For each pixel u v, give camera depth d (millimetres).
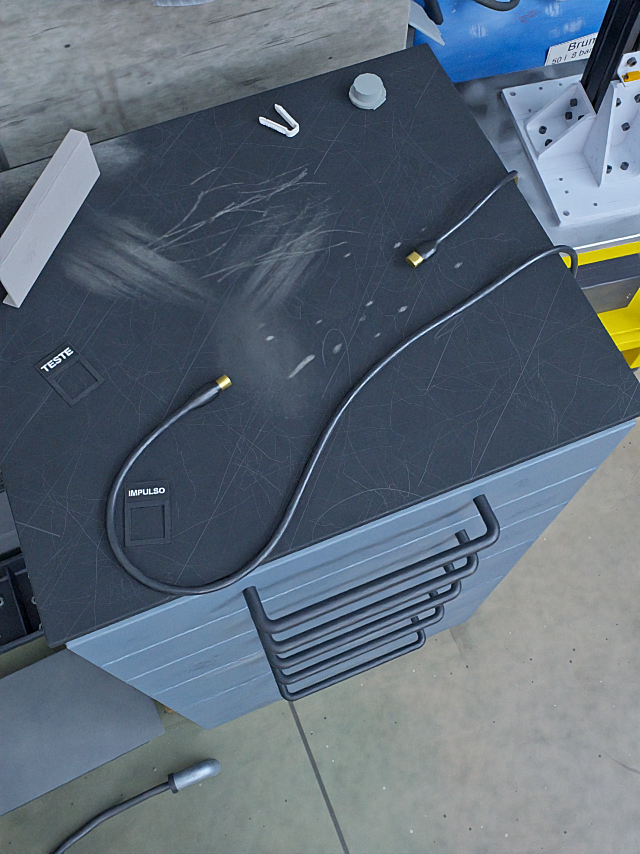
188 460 572
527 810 1267
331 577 660
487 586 1051
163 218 653
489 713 1322
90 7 669
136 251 640
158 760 1293
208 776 1257
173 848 1244
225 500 560
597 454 646
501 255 640
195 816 1262
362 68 716
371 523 577
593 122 1108
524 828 1257
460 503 612
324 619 810
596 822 1260
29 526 553
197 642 678
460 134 688
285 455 574
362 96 689
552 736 1309
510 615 1384
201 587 532
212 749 1300
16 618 1375
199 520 555
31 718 1301
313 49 795
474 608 1197
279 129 684
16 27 660
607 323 1434
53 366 599
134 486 563
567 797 1274
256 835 1252
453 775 1286
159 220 652
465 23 1407
